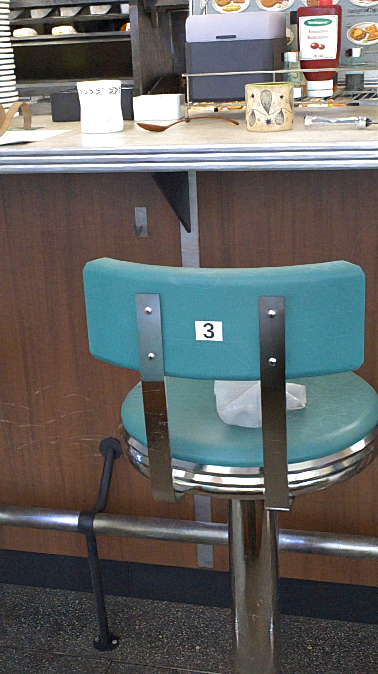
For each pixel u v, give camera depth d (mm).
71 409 1945
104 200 1770
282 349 976
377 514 1847
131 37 4055
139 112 1871
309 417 1153
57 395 1943
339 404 1189
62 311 1873
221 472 1087
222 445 1095
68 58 4550
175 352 1010
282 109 1538
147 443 1063
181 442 1114
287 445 1023
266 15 1692
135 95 1908
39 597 2128
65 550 2073
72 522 1810
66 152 1477
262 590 1308
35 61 4608
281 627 1977
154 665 1878
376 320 1714
